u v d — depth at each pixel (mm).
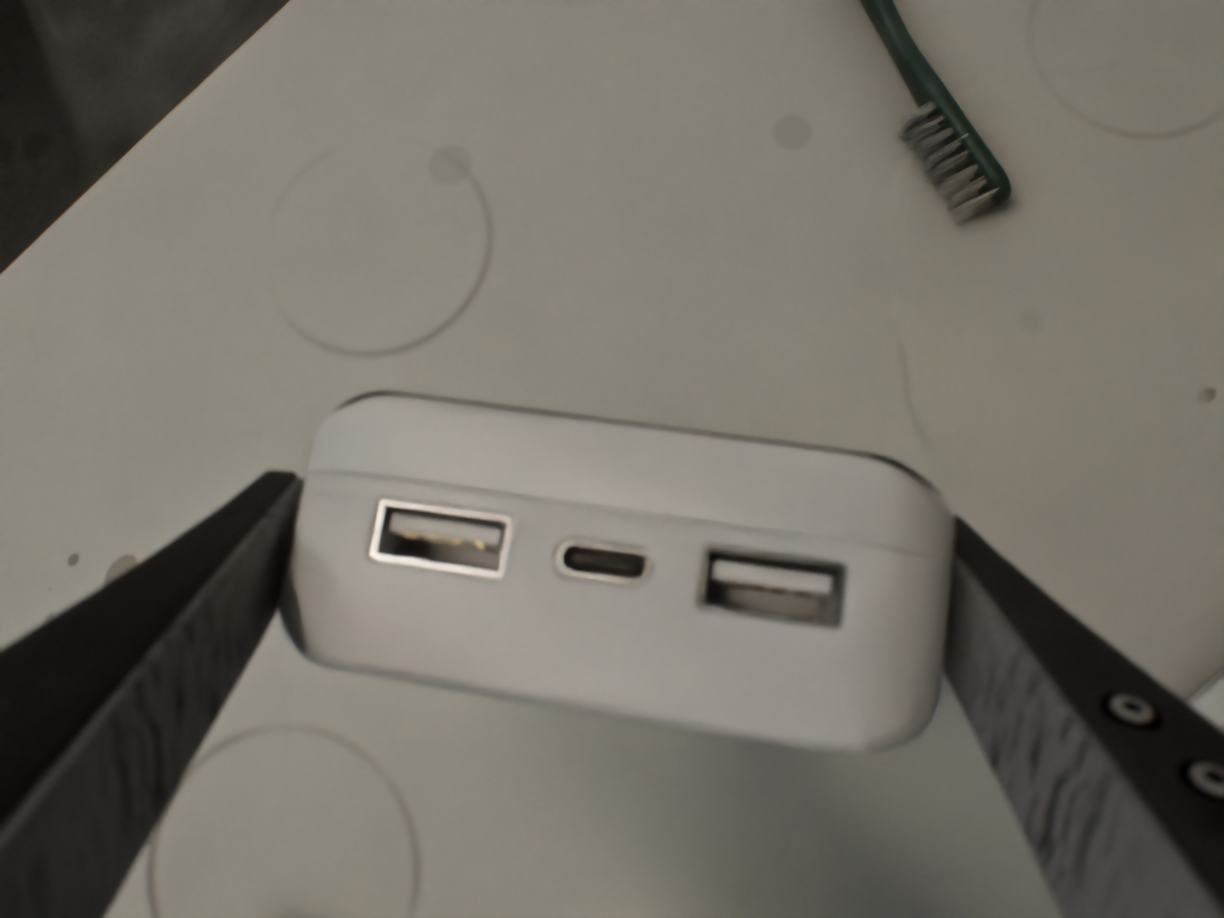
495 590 86
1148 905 59
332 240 259
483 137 262
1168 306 237
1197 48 250
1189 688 219
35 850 54
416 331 252
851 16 260
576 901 220
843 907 215
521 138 261
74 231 267
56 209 1293
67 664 66
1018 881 213
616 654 84
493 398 247
